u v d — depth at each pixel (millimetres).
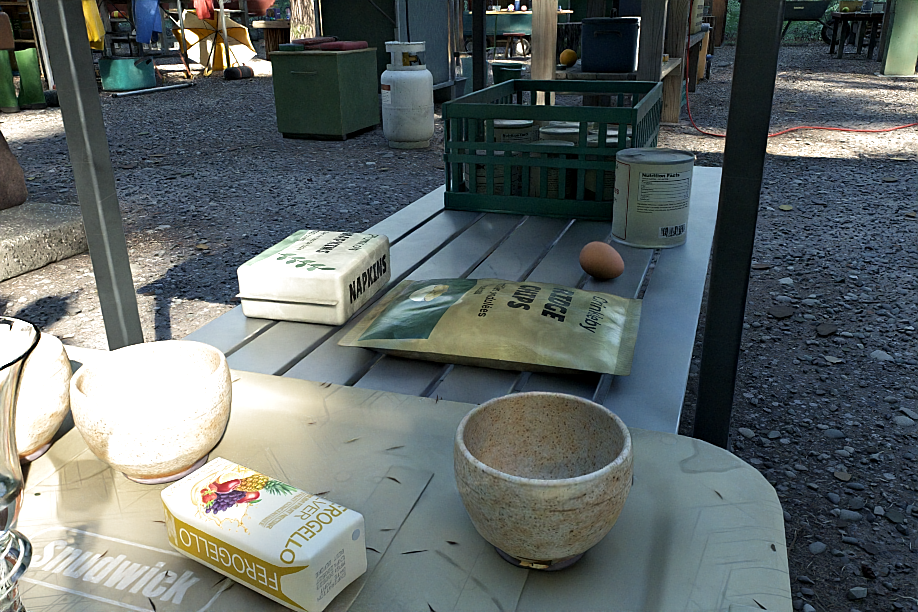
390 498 441
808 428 1142
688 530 397
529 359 671
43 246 1895
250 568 354
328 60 3480
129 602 368
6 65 4697
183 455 440
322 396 539
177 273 1851
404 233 1124
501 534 361
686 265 969
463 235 1108
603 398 1175
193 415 432
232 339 771
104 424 418
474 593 369
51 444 498
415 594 371
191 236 2148
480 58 1597
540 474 426
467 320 702
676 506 417
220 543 361
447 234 1114
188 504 374
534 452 428
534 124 1387
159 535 415
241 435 511
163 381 500
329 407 532
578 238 1086
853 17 8036
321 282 779
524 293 748
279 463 479
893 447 1090
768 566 375
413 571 386
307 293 788
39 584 380
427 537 410
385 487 451
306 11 6948
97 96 655
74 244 1984
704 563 374
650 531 412
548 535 352
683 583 361
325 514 360
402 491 447
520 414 423
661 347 739
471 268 980
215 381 445
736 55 462
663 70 3155
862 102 4783
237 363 718
